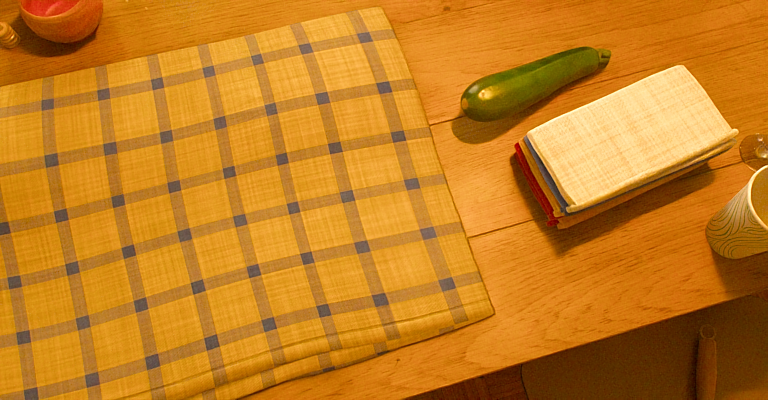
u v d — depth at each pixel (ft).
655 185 2.351
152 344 2.146
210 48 2.521
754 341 3.212
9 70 2.513
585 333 2.221
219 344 2.152
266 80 2.429
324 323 2.185
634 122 2.211
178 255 2.253
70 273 2.220
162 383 2.107
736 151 2.470
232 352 2.145
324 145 2.386
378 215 2.324
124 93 2.415
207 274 2.231
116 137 2.337
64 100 2.378
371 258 2.264
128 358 2.129
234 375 2.122
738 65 2.600
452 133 2.467
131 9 2.621
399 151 2.405
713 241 2.305
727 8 2.693
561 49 2.606
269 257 2.257
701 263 2.316
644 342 3.198
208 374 2.120
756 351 3.196
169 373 2.118
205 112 2.391
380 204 2.339
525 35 2.624
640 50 2.613
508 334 2.214
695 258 2.322
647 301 2.264
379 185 2.364
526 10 2.665
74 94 2.397
